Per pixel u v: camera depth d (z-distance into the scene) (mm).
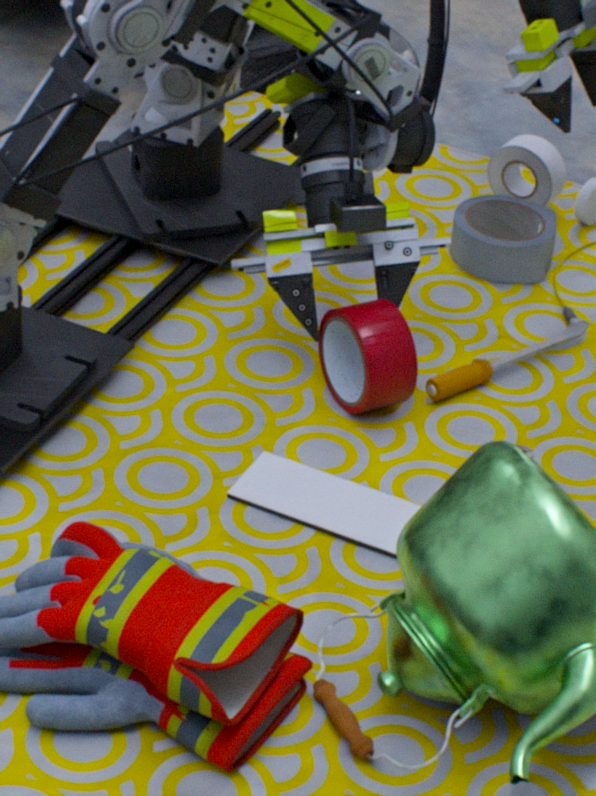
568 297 1925
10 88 4248
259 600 1365
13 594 1411
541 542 1297
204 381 1756
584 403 1768
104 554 1400
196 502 1607
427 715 1412
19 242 1620
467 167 2145
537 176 2028
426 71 3384
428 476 1659
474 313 1886
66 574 1401
